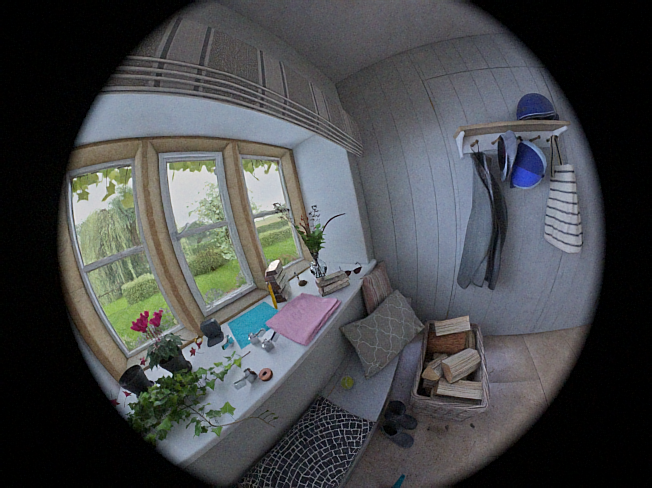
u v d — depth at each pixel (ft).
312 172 3.386
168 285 1.291
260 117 1.858
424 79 1.654
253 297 2.534
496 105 1.085
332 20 0.892
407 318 2.273
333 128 1.871
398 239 3.199
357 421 0.942
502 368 1.270
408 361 2.723
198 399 0.601
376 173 3.021
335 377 1.825
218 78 0.524
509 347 1.550
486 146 1.520
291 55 1.380
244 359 1.212
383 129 2.580
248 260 2.638
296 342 1.432
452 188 2.224
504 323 1.911
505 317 1.895
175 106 0.809
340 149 2.814
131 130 0.586
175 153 1.415
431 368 1.580
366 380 1.659
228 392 0.772
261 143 2.703
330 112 1.776
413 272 3.192
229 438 0.441
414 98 1.960
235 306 2.223
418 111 2.041
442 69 1.342
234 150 2.204
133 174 0.912
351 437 0.750
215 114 1.344
